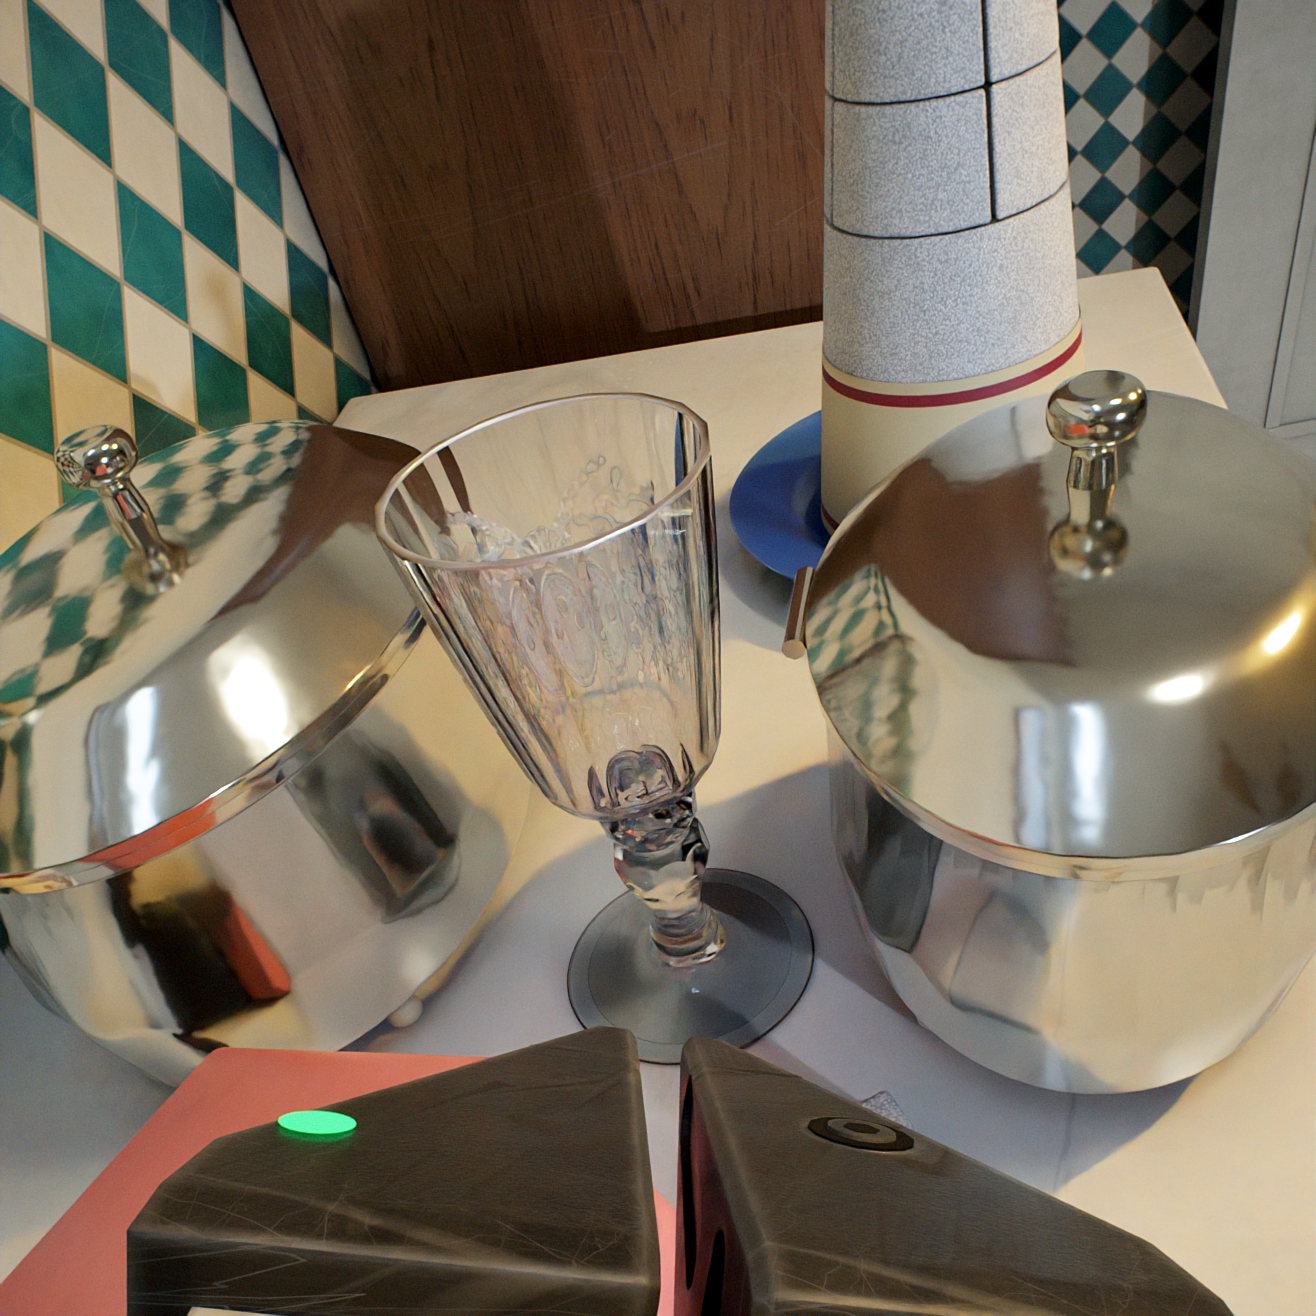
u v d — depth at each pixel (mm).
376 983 317
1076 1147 279
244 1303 56
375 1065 203
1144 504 238
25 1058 372
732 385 627
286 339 671
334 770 283
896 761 229
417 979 331
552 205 684
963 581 239
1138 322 582
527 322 736
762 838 375
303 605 279
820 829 373
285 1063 229
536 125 654
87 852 250
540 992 348
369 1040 348
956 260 379
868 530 272
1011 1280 61
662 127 648
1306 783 205
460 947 368
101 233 519
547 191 679
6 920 273
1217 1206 262
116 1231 215
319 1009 307
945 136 357
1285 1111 274
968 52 343
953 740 222
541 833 399
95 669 262
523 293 723
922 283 385
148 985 280
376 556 299
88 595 280
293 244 685
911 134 359
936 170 364
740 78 627
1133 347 564
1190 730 206
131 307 536
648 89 635
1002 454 268
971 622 230
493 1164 68
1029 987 240
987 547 243
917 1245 64
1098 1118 283
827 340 432
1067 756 210
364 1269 55
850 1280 59
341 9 623
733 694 433
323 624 280
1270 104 1436
